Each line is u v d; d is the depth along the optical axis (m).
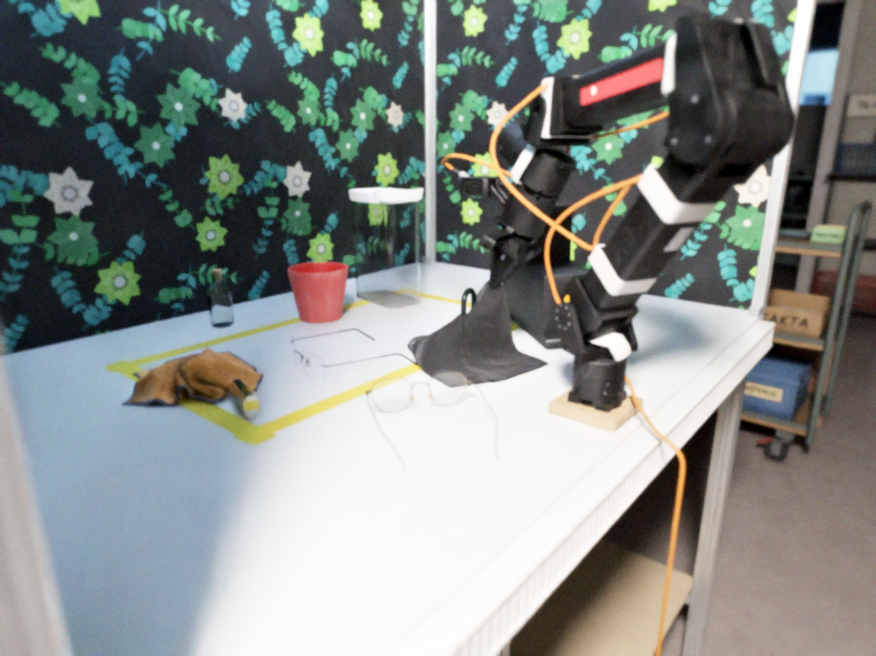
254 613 0.414
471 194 0.814
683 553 1.800
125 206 1.016
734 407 1.189
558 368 0.870
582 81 0.642
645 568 1.394
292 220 1.286
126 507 0.535
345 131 1.353
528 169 0.756
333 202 1.364
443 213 1.603
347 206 1.398
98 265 1.000
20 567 0.207
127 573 0.452
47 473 0.590
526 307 1.022
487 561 0.469
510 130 0.795
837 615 1.564
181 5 1.027
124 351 0.938
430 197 1.594
